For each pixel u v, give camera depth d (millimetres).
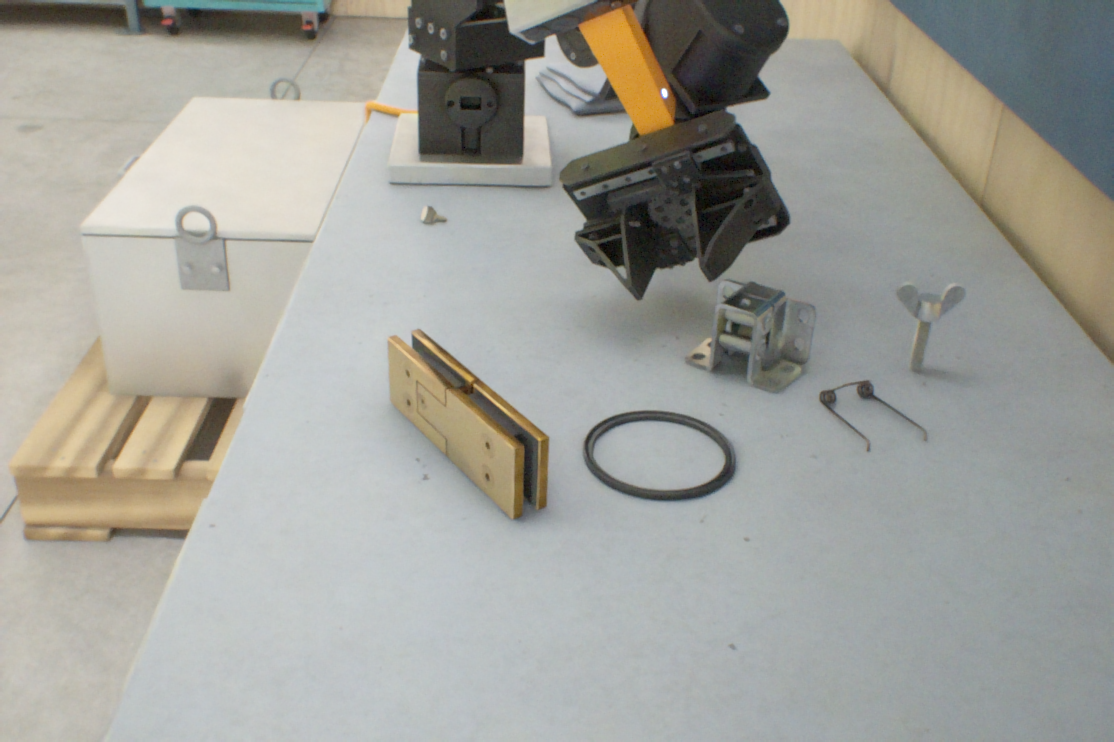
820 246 851
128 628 1773
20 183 3313
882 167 1003
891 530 559
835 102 1163
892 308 766
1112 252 749
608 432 624
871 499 580
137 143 3633
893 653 486
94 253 1933
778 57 1305
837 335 731
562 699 457
